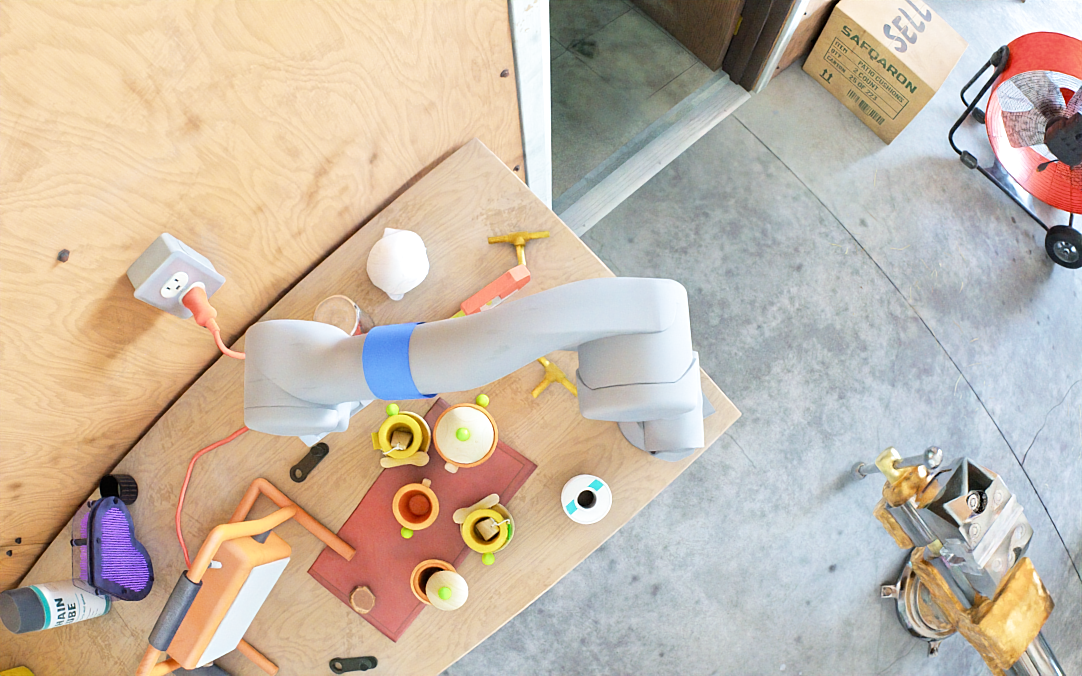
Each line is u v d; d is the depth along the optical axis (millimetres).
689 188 1817
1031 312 1693
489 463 796
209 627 587
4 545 699
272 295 849
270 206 685
